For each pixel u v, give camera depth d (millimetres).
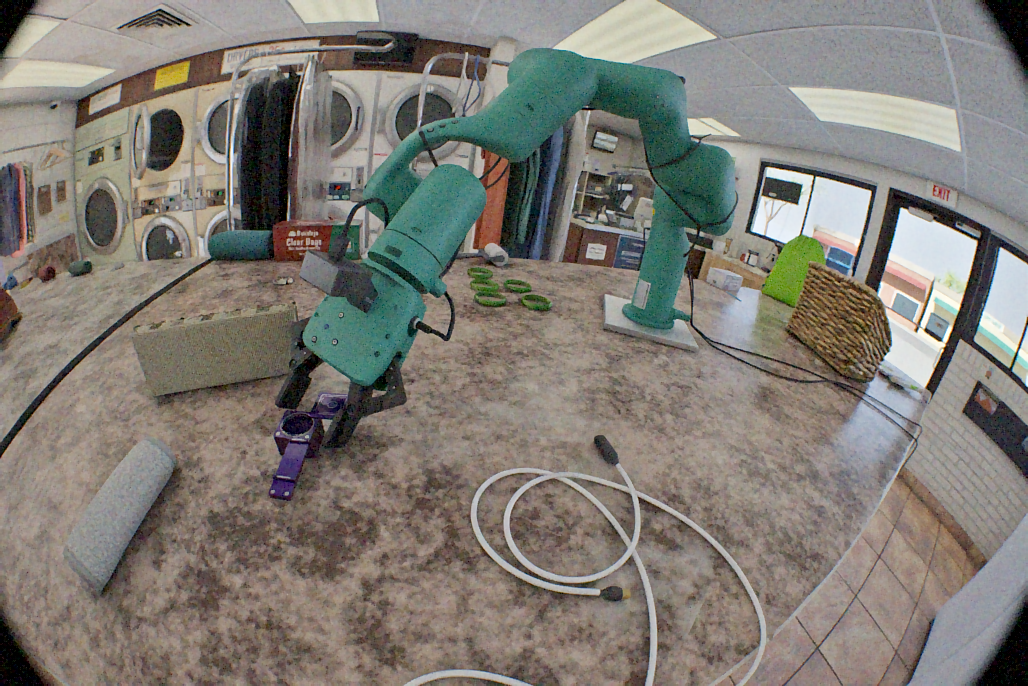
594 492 297
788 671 521
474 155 2474
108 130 1149
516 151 360
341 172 2230
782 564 211
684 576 214
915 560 691
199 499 193
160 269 626
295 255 794
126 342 335
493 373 462
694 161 459
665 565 225
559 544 242
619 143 4764
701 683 128
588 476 306
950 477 866
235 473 232
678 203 574
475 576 209
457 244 339
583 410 414
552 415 397
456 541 234
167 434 235
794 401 499
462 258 971
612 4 1154
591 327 662
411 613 174
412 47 1843
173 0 530
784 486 307
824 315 746
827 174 2020
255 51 1508
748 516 270
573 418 397
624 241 2927
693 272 3337
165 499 176
